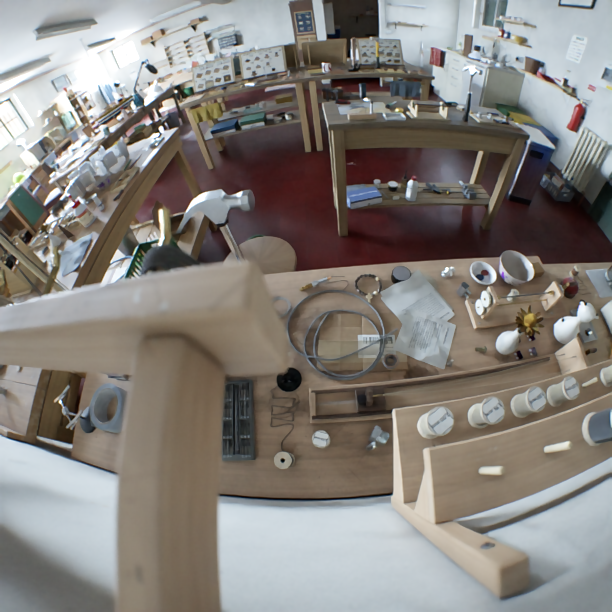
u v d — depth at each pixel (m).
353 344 0.539
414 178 1.517
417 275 0.604
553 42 1.283
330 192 2.111
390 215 1.886
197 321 0.060
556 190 1.805
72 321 0.064
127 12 2.067
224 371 0.088
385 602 0.071
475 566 0.072
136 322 0.061
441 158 2.293
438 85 3.313
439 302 0.567
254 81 2.040
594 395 0.233
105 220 0.863
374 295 0.599
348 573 0.108
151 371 0.060
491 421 0.224
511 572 0.054
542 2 1.115
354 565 0.119
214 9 3.648
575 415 0.147
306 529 0.214
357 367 0.513
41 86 2.647
